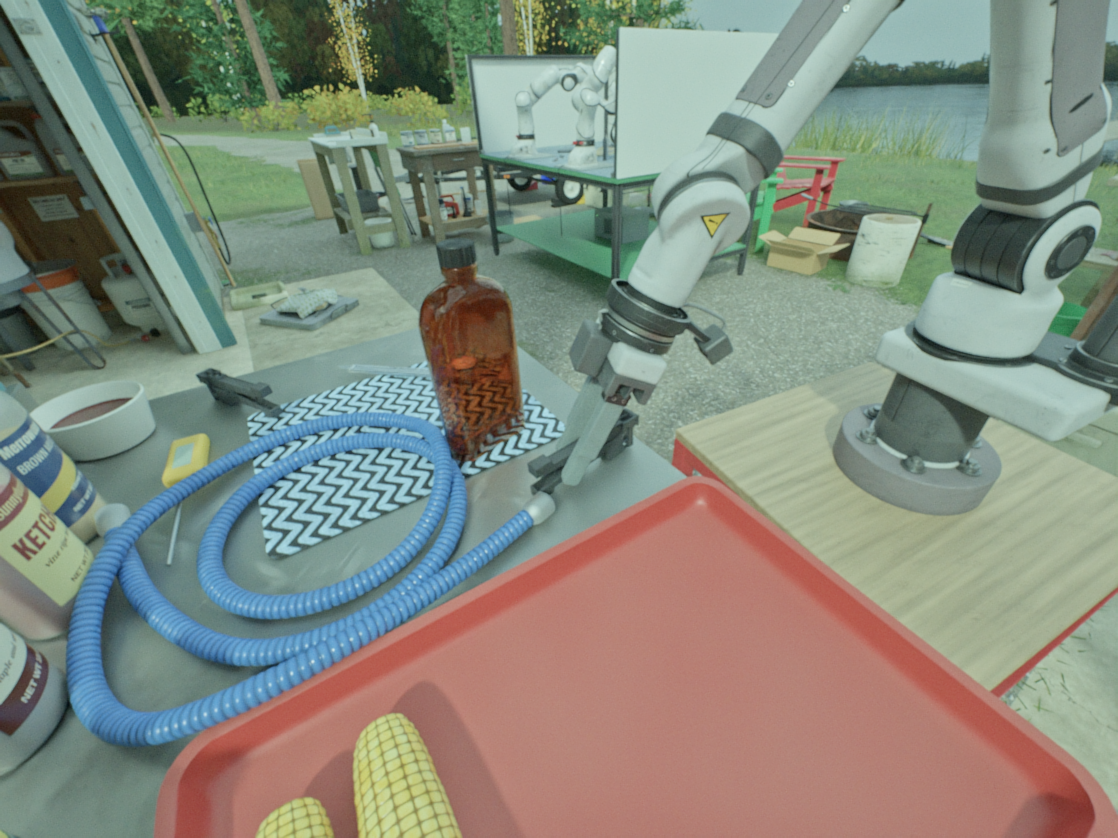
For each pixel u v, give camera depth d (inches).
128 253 93.69
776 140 11.46
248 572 14.86
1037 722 41.23
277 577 14.67
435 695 11.55
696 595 13.60
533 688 11.62
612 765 10.25
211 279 121.22
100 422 18.93
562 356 100.29
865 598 12.44
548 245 139.22
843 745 10.43
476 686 11.70
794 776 9.99
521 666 12.07
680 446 26.93
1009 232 16.13
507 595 13.30
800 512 21.41
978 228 17.01
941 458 20.81
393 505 16.92
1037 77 12.91
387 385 23.94
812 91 11.12
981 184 16.06
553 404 22.28
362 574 13.83
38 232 109.64
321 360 26.70
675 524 15.82
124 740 10.19
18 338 105.81
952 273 18.95
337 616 13.51
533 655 12.29
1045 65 12.66
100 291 120.38
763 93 11.29
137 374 99.18
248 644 12.16
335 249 176.06
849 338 103.34
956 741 10.43
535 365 25.48
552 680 11.76
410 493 17.41
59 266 103.48
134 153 86.04
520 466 18.67
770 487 22.79
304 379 24.95
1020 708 42.18
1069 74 12.76
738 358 97.30
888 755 10.25
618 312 13.75
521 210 223.73
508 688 11.63
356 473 18.42
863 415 24.46
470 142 168.90
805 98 11.15
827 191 183.83
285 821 8.61
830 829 9.27
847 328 107.51
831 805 9.58
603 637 12.64
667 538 15.34
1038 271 16.03
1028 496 21.81
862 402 28.54
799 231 147.17
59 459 15.34
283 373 25.57
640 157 98.59
